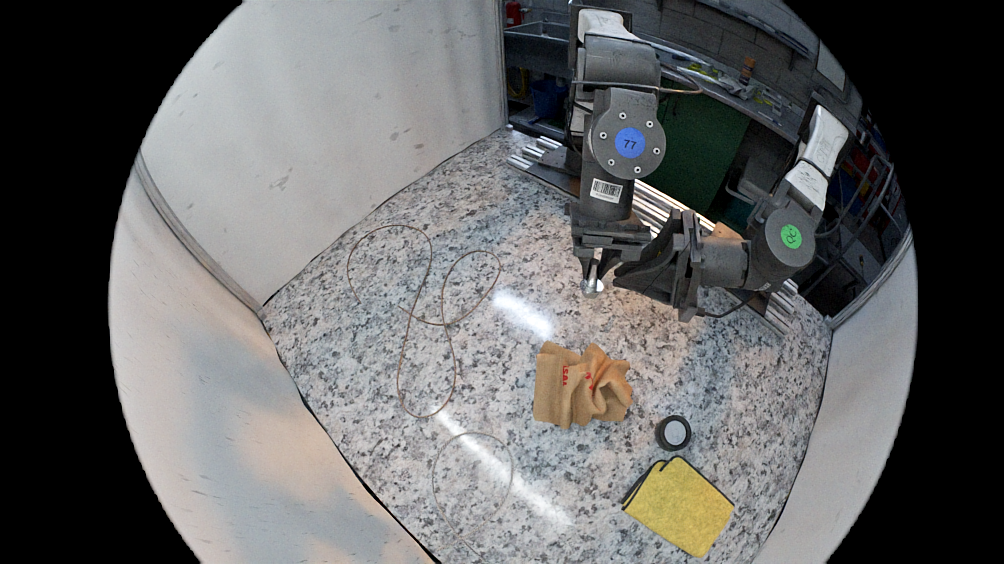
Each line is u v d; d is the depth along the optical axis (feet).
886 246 5.355
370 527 1.115
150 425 0.358
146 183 0.751
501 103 2.888
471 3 1.840
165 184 0.950
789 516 1.111
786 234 0.695
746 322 1.907
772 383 1.665
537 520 1.395
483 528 1.379
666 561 1.208
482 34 2.168
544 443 1.604
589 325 1.951
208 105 0.946
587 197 0.999
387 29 1.567
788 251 0.688
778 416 1.546
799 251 0.673
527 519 1.400
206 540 0.289
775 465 1.386
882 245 5.818
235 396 0.966
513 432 1.641
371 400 1.740
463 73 2.356
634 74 0.745
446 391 1.767
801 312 1.918
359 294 2.127
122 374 0.296
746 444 1.491
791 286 1.931
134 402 0.318
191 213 1.245
